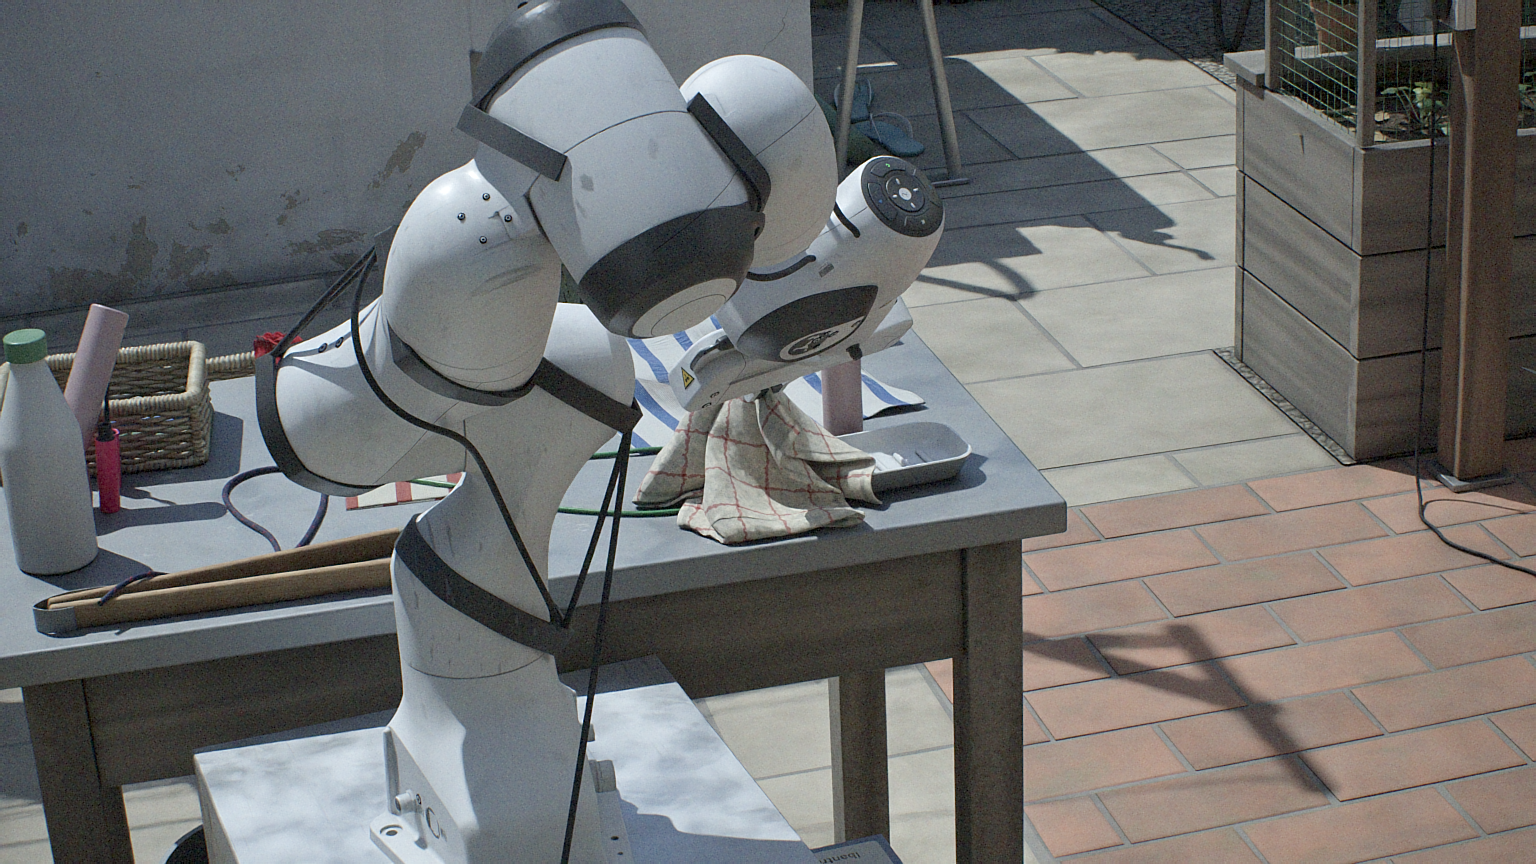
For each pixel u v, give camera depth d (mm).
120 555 2307
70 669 2156
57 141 5281
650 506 2349
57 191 5317
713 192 1629
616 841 1999
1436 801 3429
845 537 2284
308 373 1869
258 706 2252
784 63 5598
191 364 2524
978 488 2356
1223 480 4381
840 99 5733
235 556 2295
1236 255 4786
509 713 1968
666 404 2543
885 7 7298
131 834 3499
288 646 2196
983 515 2309
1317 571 4056
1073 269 5328
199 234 5422
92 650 2155
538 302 1694
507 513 1907
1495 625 3864
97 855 2253
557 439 1912
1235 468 4420
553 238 1643
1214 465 4435
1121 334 4993
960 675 2422
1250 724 3642
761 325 2000
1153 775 3536
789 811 3497
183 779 3632
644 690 2234
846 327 2041
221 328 5249
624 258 1603
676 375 2190
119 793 2721
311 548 2249
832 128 6083
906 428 2429
